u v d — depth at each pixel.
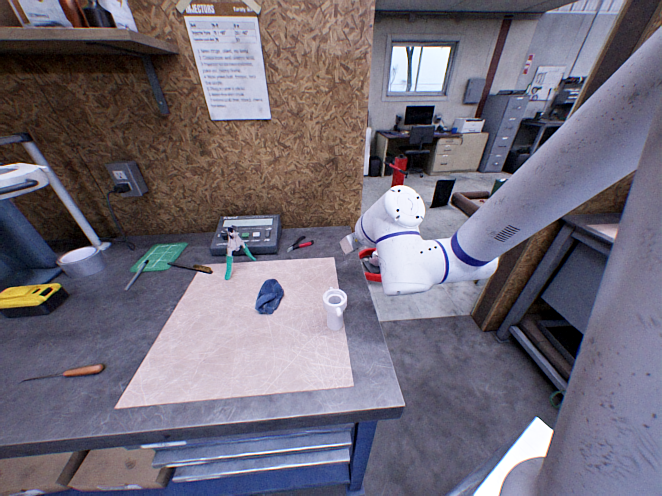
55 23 0.532
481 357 1.488
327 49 0.718
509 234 0.364
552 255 1.198
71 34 0.491
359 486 0.958
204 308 0.661
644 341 0.104
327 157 0.897
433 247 0.491
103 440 0.432
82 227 0.867
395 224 0.492
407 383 1.360
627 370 0.110
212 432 0.452
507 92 4.113
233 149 0.854
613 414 0.117
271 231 0.904
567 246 1.151
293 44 0.705
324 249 0.908
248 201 0.969
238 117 0.796
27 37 0.488
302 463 0.630
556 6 3.587
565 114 4.671
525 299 1.369
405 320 1.732
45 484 0.813
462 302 1.874
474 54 4.122
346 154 0.897
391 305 1.854
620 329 0.114
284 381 0.493
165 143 0.825
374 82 4.231
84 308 0.669
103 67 0.699
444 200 3.343
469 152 4.562
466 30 3.930
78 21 0.514
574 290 1.154
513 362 1.461
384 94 4.337
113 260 0.860
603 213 1.148
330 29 0.693
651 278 0.101
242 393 0.474
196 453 0.551
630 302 0.109
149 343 0.574
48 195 0.891
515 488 0.200
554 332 1.401
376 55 4.017
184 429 0.435
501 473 0.445
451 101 4.503
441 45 4.105
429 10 3.710
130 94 0.740
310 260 0.844
